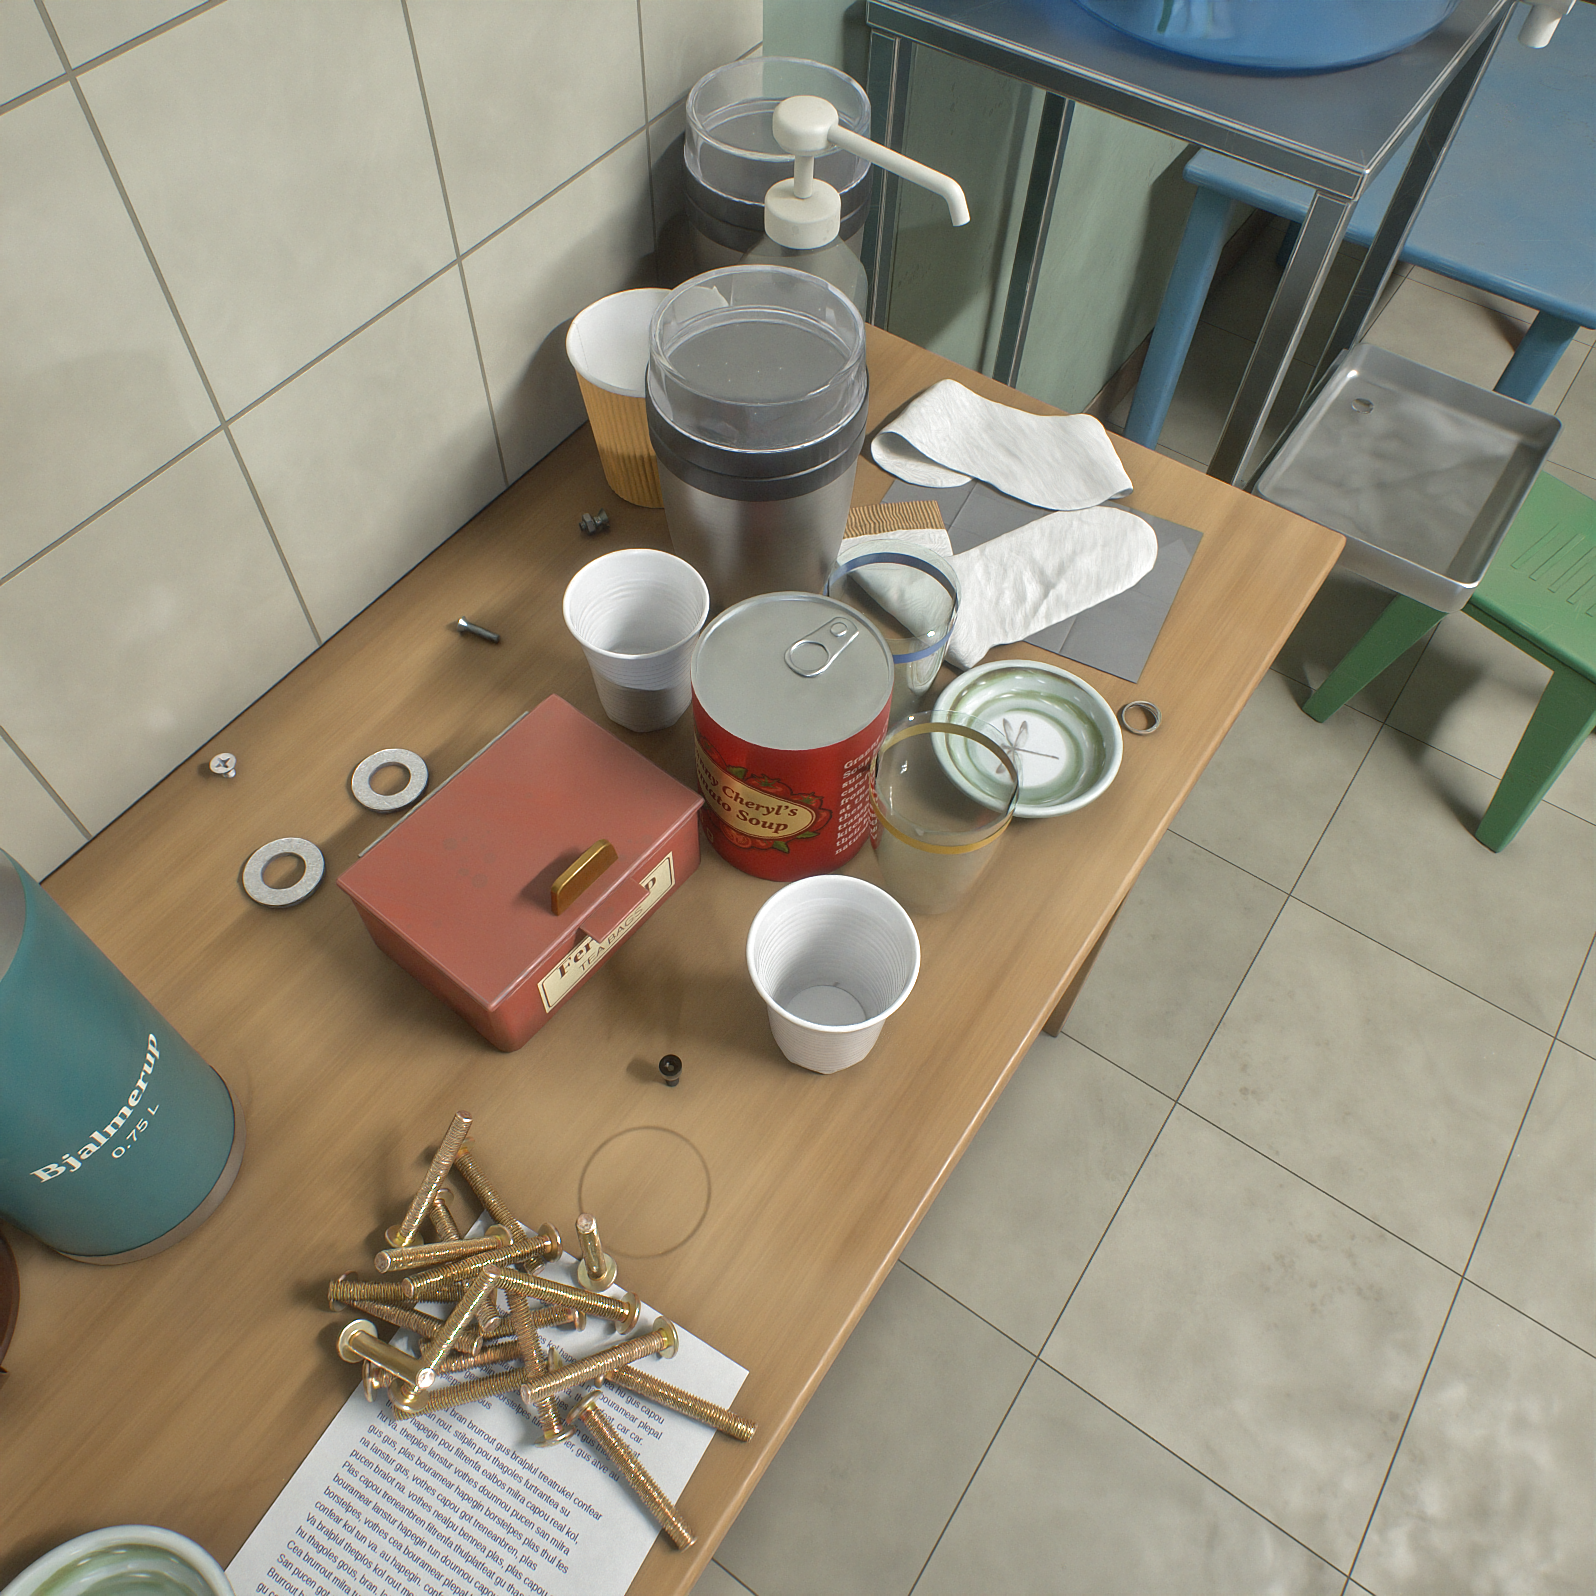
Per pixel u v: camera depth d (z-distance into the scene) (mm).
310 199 548
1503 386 1469
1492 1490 1144
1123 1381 1185
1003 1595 1092
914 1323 1209
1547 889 1483
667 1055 551
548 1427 476
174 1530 468
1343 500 994
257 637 650
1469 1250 1257
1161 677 695
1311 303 783
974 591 716
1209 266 1578
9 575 517
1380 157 716
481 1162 543
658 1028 578
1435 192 1462
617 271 748
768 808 567
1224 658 703
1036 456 781
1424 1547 1119
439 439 691
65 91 444
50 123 445
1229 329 2032
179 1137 483
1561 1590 1104
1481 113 1554
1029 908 615
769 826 580
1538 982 1418
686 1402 485
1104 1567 1105
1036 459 780
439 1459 481
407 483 687
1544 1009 1400
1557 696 1357
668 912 610
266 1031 573
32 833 592
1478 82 917
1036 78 777
